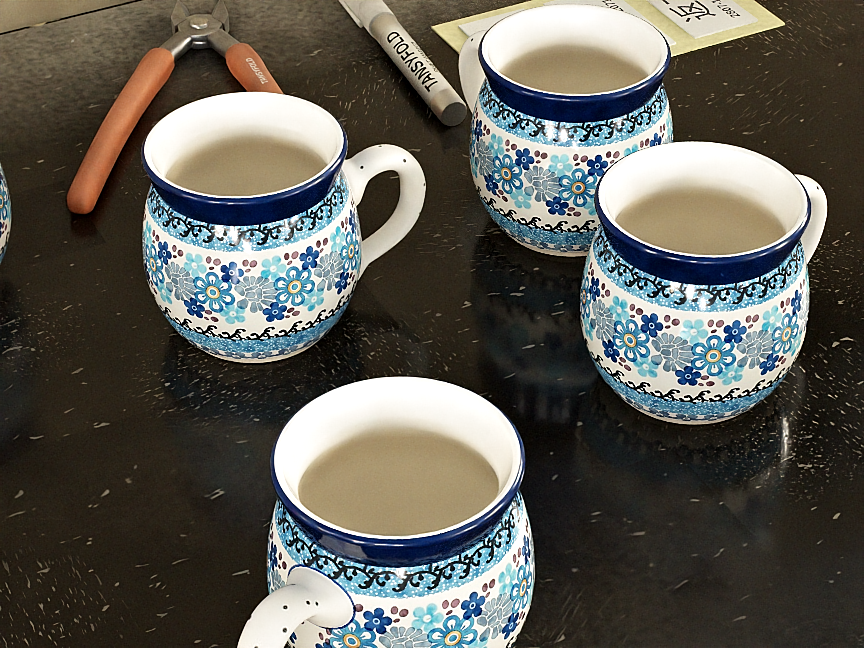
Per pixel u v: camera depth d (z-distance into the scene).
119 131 0.956
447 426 0.679
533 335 0.844
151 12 1.074
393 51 1.017
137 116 0.977
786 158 0.952
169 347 0.840
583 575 0.729
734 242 0.823
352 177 0.824
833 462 0.777
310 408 0.668
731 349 0.756
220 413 0.805
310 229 0.790
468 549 0.632
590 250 0.786
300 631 0.652
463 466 0.695
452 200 0.926
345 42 1.047
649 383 0.771
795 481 0.768
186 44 1.030
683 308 0.749
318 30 1.057
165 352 0.837
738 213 0.811
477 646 0.648
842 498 0.760
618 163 0.786
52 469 0.779
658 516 0.753
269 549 0.664
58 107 0.998
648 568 0.731
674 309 0.750
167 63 1.010
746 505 0.758
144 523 0.753
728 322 0.750
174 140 0.819
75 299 0.868
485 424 0.668
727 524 0.749
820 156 0.953
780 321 0.761
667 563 0.733
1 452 0.787
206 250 0.785
